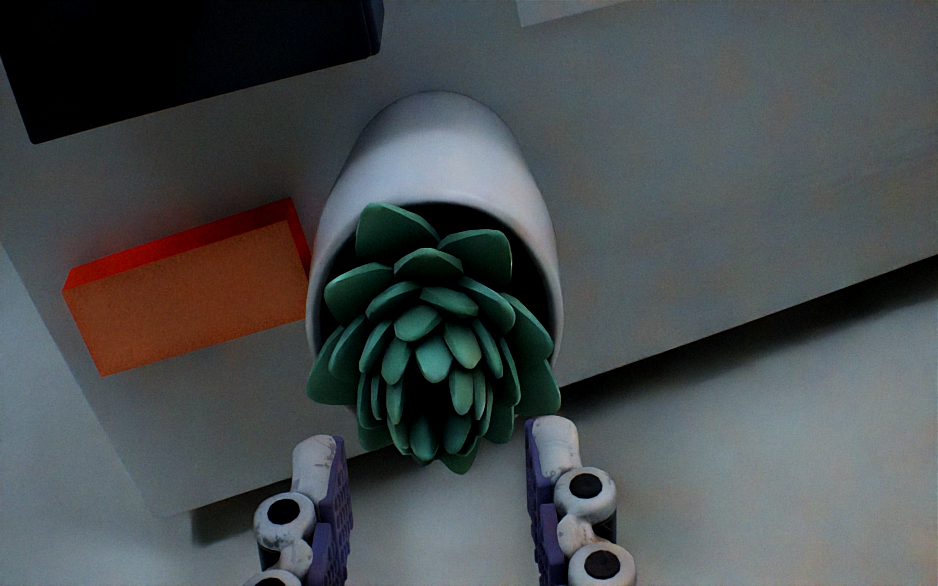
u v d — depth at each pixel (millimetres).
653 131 390
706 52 375
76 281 405
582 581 230
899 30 371
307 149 391
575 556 236
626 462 435
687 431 435
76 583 504
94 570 506
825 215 407
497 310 323
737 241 412
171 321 411
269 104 382
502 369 324
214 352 434
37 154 389
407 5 366
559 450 267
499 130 366
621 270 418
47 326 427
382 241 323
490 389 333
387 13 367
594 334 432
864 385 416
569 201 403
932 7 367
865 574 361
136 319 410
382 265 328
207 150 390
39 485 569
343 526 273
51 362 650
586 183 400
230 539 488
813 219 408
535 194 350
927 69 378
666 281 421
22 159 390
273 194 400
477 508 448
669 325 431
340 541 264
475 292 324
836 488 390
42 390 632
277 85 379
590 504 250
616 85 381
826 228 410
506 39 372
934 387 402
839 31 371
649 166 396
